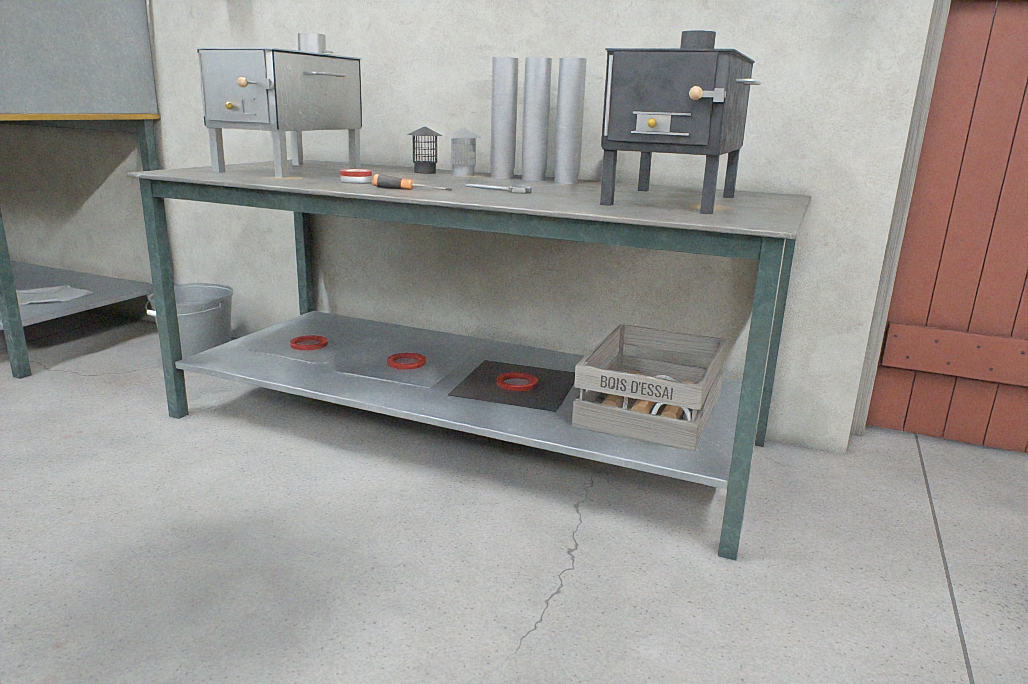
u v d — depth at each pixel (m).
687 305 2.161
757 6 1.873
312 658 1.272
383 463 1.960
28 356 2.656
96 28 2.489
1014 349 2.033
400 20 2.274
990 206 1.985
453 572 1.516
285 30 2.449
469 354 2.280
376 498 1.787
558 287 2.311
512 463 1.983
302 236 2.584
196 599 1.410
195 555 1.544
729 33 1.916
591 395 1.874
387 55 2.325
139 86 2.675
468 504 1.774
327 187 1.784
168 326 2.097
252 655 1.274
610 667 1.273
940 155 1.998
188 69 2.656
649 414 1.706
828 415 2.086
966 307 2.075
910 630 1.389
